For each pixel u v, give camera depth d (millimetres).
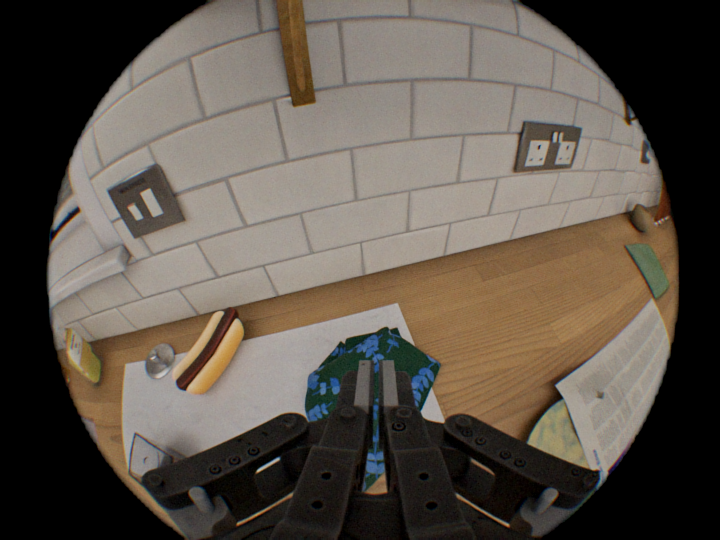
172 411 342
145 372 383
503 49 245
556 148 366
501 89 291
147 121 214
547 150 366
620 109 311
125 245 316
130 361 398
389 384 106
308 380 360
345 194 364
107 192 247
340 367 355
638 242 509
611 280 444
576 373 326
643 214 493
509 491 57
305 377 379
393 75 261
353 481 57
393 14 205
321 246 419
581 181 451
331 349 406
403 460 61
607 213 561
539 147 359
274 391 367
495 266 489
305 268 444
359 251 448
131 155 233
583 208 516
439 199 409
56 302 275
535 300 435
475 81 280
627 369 320
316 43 217
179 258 360
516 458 61
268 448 69
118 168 235
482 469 78
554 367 355
